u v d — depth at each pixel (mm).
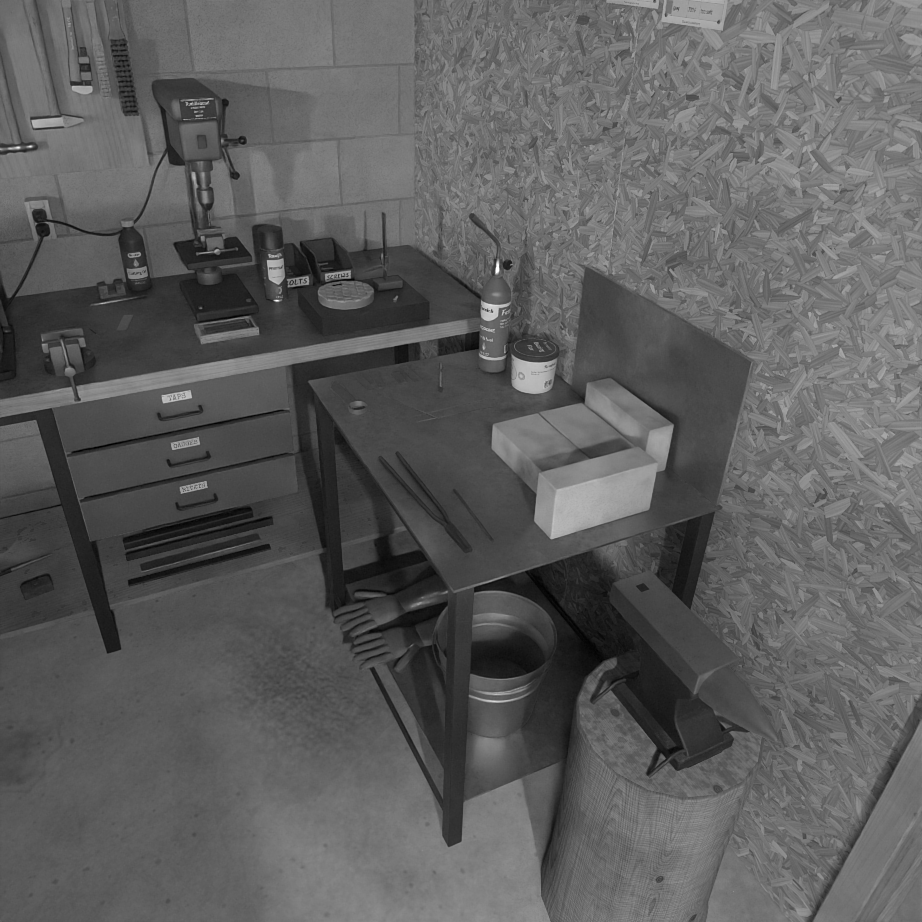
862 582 1324
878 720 1355
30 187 2148
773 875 1707
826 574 1392
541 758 1884
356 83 2388
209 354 1981
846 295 1231
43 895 1695
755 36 1274
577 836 1510
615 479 1491
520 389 1983
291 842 1819
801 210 1271
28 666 2232
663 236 1585
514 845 1828
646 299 1664
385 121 2485
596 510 1512
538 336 2119
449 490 1623
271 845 1812
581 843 1505
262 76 2265
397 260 2593
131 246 2244
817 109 1202
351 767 1992
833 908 1533
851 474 1297
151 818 1857
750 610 1594
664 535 1804
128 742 2032
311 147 2426
